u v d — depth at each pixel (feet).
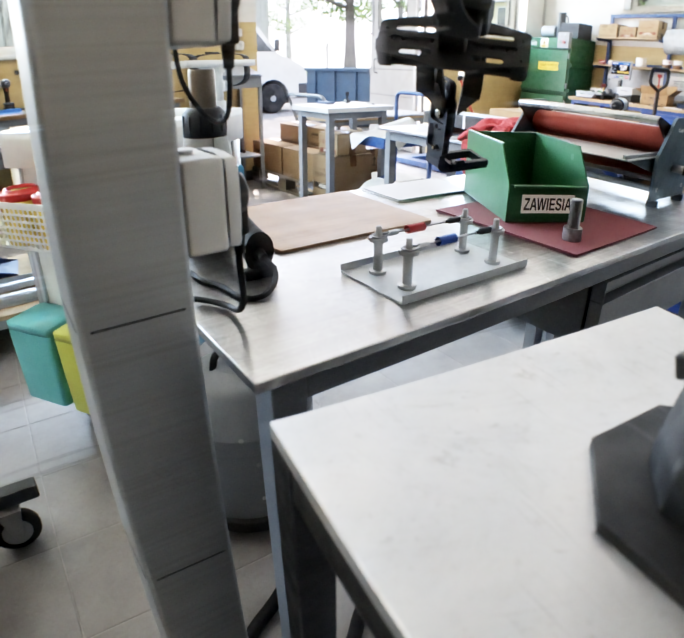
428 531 1.010
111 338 1.359
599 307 2.804
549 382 1.490
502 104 22.988
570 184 3.065
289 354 1.633
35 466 5.043
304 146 11.288
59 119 1.102
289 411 1.728
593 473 1.125
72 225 1.202
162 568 1.734
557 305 3.030
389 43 1.658
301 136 11.174
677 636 0.778
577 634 0.793
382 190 3.542
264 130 29.912
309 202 3.255
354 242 2.607
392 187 3.629
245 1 15.091
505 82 22.618
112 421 1.441
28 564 3.972
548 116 4.109
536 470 1.162
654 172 3.326
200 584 1.868
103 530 4.363
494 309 2.200
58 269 1.367
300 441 1.261
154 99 1.209
